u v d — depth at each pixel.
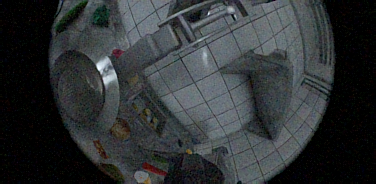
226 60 0.451
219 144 0.496
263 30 0.410
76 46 0.051
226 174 0.074
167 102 0.510
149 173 0.112
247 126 0.486
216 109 0.503
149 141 0.287
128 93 0.369
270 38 0.415
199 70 0.466
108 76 0.105
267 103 0.309
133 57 0.164
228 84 0.472
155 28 0.443
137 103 0.388
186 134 0.535
